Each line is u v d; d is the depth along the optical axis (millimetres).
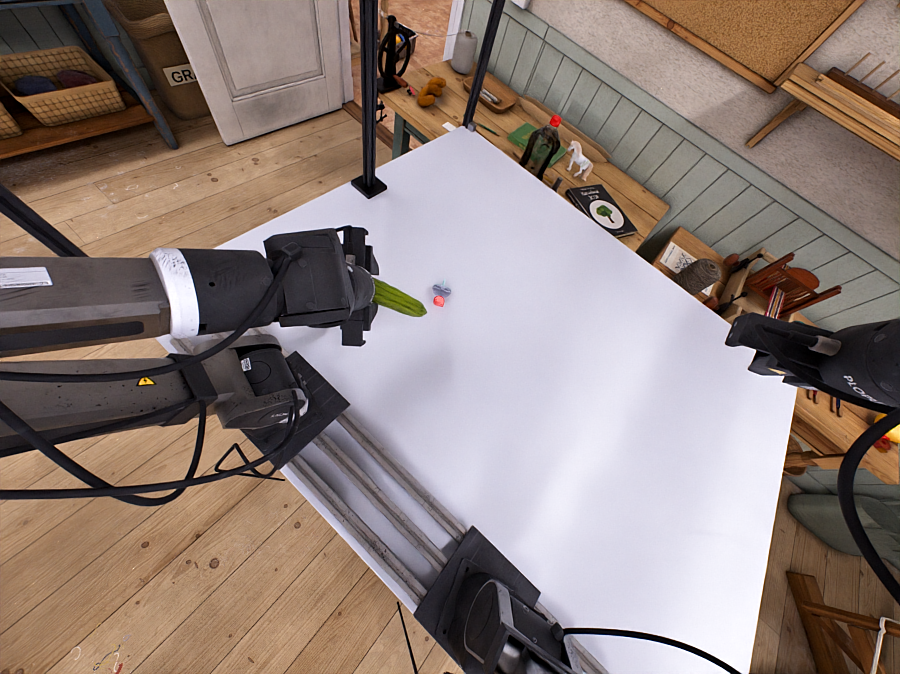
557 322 703
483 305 678
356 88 2413
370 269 409
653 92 1157
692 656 483
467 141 918
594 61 1205
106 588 1002
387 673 1060
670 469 609
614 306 764
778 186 1092
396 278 657
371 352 575
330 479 474
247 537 1129
